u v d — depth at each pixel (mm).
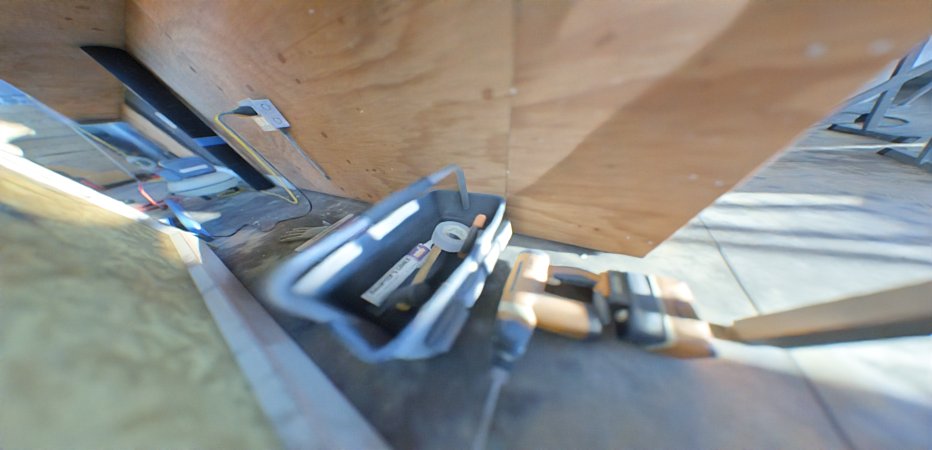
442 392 287
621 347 306
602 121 277
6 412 107
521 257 422
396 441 250
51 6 555
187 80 796
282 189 1340
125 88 1346
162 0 499
